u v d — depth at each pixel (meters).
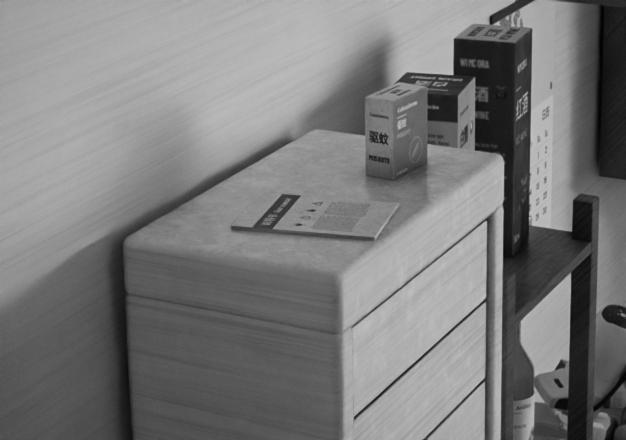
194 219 2.183
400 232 2.136
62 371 2.101
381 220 2.151
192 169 2.313
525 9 3.301
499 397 2.494
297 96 2.549
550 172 3.525
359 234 2.107
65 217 2.070
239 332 2.080
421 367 2.259
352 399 2.060
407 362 2.217
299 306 2.030
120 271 2.188
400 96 2.300
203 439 2.145
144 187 2.215
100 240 2.141
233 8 2.359
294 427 2.076
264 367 2.075
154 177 2.233
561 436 3.159
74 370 2.123
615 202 3.943
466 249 2.349
